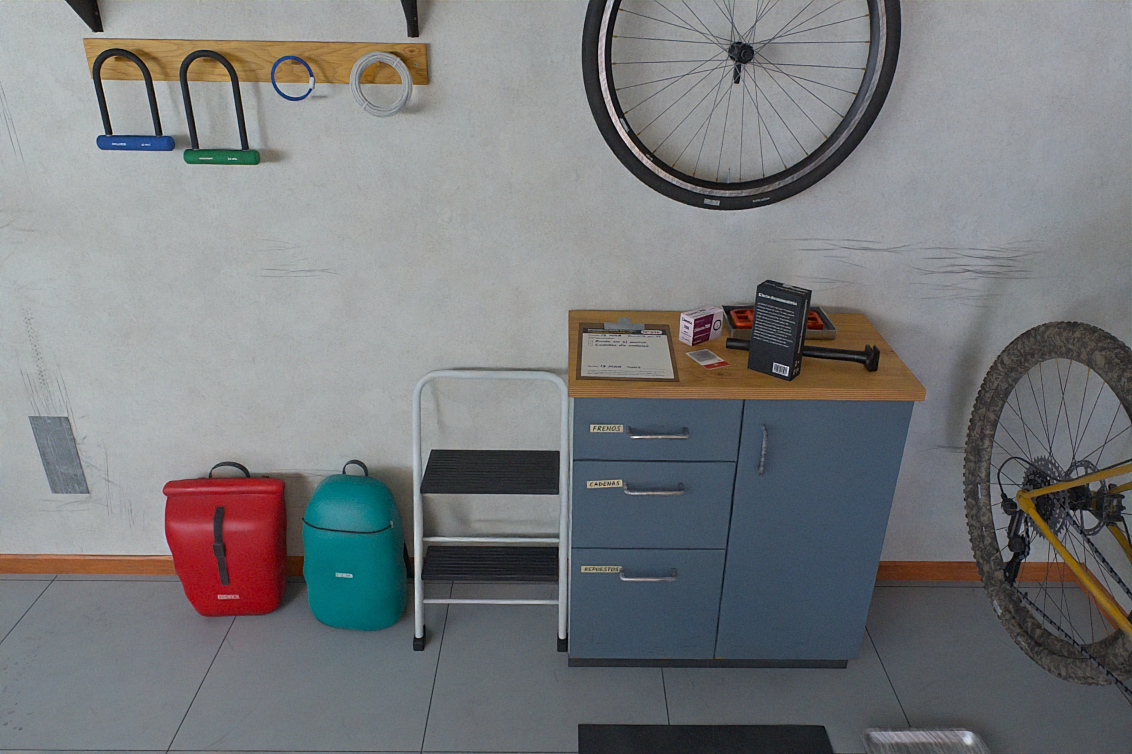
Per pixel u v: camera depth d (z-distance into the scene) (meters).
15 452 2.397
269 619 2.413
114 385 2.305
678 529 1.994
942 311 2.226
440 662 2.275
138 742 2.028
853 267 2.170
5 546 2.542
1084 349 1.610
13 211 2.090
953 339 2.262
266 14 1.895
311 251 2.141
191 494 2.308
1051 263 2.169
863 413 1.859
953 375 2.310
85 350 2.258
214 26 1.905
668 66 1.950
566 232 2.123
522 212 2.100
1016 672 2.275
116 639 2.333
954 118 2.007
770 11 1.900
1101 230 2.131
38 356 2.265
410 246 2.137
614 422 1.865
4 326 2.226
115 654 2.283
